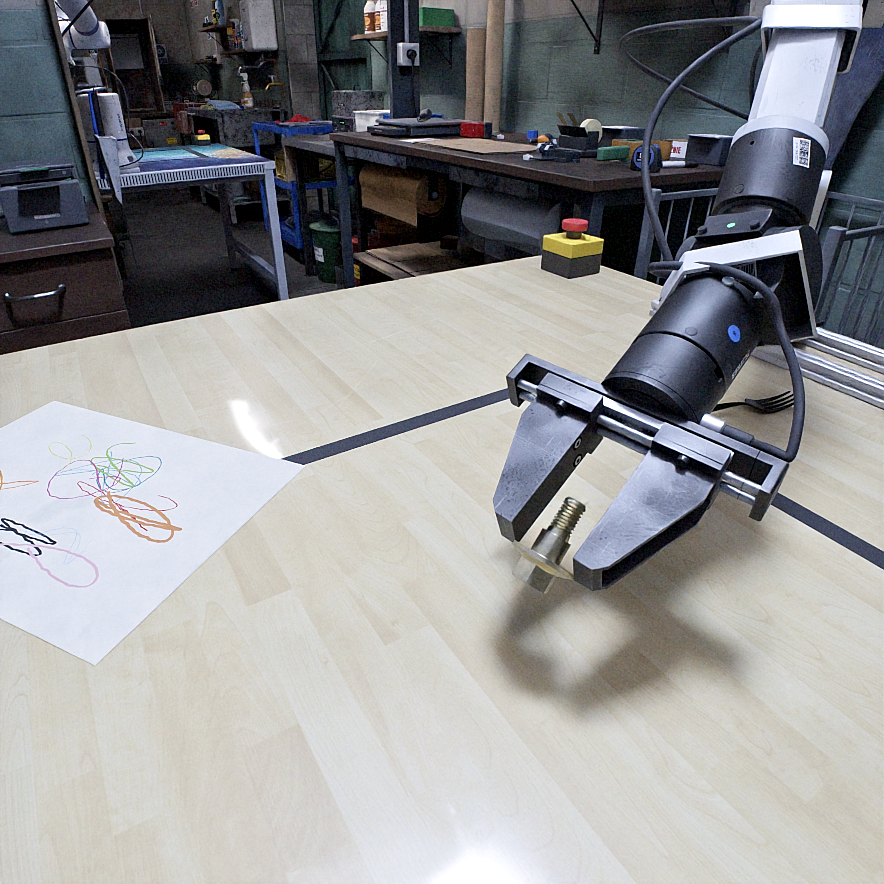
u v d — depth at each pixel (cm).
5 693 29.8
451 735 28.3
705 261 33.3
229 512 42.7
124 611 34.7
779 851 23.6
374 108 319.3
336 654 32.4
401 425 53.4
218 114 448.6
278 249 286.0
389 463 48.3
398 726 28.7
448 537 40.7
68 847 23.6
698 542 40.2
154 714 29.1
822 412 55.9
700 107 180.6
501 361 65.3
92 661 31.6
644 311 79.5
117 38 618.0
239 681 30.8
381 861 23.5
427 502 43.9
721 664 31.7
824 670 31.2
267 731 28.4
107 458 48.6
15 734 27.8
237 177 261.4
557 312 78.8
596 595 36.1
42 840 23.8
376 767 27.0
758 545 39.9
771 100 35.9
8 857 23.1
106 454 49.2
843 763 26.8
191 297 336.6
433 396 58.2
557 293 85.7
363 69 409.8
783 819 24.7
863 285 155.4
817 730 28.2
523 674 31.3
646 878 22.9
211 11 577.9
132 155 240.8
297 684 30.7
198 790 25.9
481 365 64.4
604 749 27.7
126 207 579.9
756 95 36.8
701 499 27.0
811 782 26.1
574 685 30.7
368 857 23.7
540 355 66.8
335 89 449.5
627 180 141.7
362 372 62.8
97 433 52.0
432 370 63.3
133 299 334.7
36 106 174.2
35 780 26.0
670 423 29.8
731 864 23.3
